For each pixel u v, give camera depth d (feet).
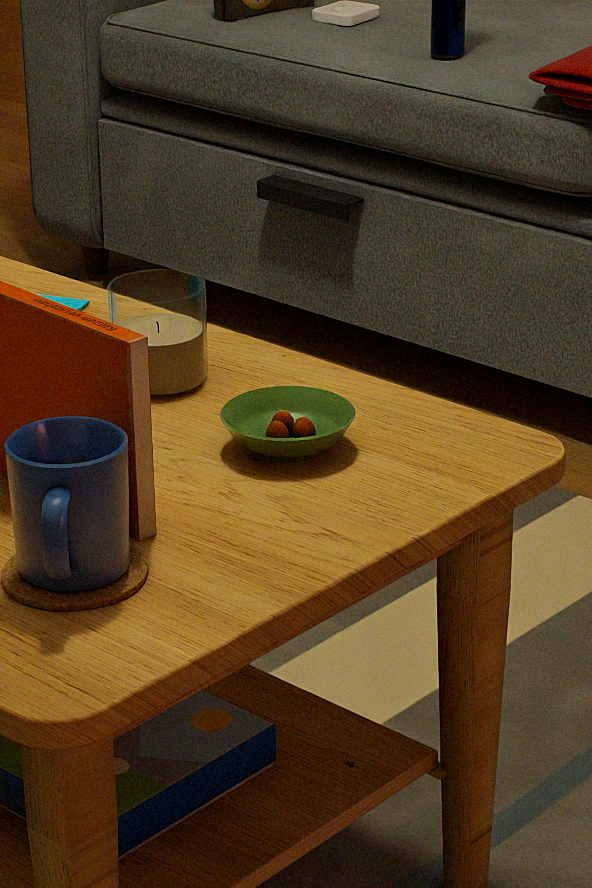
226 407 5.307
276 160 9.325
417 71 8.653
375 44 9.048
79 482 4.462
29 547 4.560
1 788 5.409
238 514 4.974
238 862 5.221
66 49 9.908
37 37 10.016
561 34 9.203
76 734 4.170
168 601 4.589
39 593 4.588
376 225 8.976
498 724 5.634
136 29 9.587
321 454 5.277
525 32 9.257
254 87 9.149
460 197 8.646
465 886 5.788
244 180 9.431
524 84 8.411
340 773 5.579
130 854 5.257
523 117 8.230
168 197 9.808
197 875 5.174
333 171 9.087
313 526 4.912
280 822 5.377
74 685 4.270
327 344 9.717
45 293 6.365
